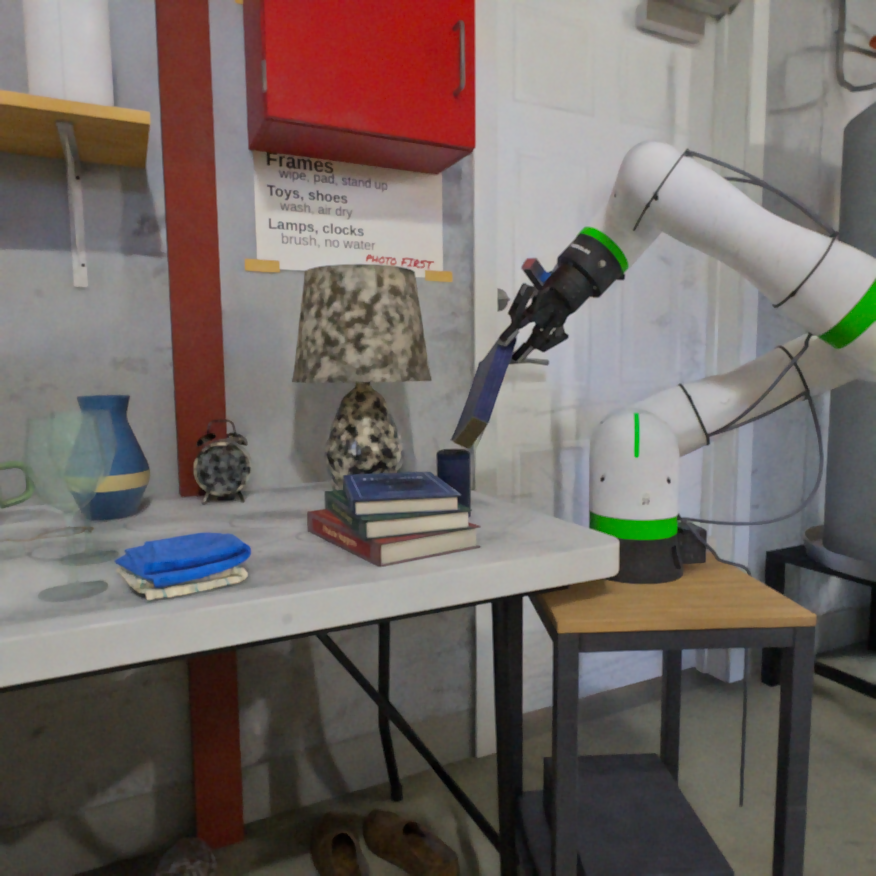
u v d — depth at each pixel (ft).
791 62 6.345
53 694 4.064
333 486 4.009
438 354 4.996
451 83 4.194
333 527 2.937
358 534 2.700
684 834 3.353
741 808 4.773
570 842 2.823
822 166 6.667
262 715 4.649
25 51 3.718
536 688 6.104
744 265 3.097
